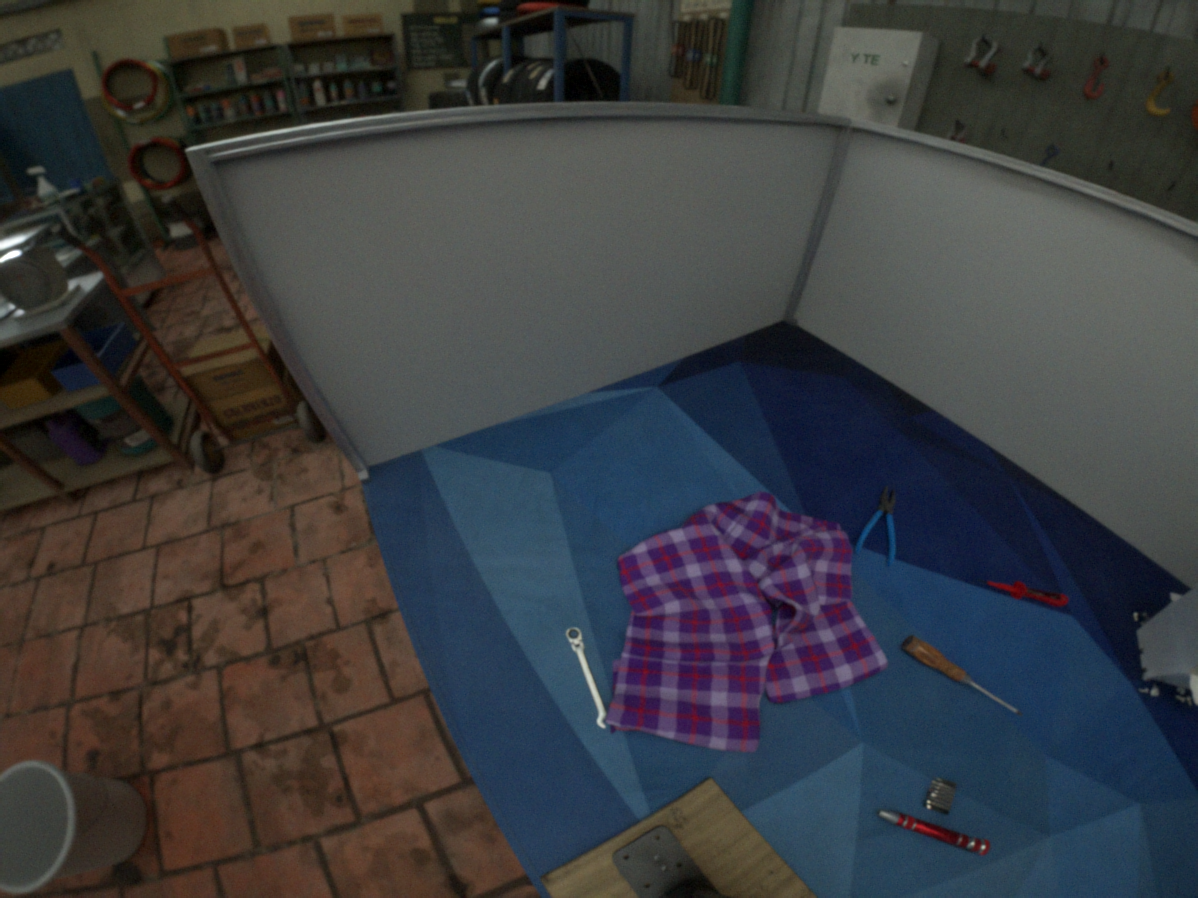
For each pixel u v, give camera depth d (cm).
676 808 30.7
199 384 128.6
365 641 93.7
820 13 153.4
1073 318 60.2
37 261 80.0
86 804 29.9
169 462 133.4
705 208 79.3
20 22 157.2
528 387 82.6
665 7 225.5
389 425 69.5
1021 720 34.6
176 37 228.0
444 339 65.9
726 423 86.7
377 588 108.1
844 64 135.4
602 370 91.6
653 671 45.1
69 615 73.7
